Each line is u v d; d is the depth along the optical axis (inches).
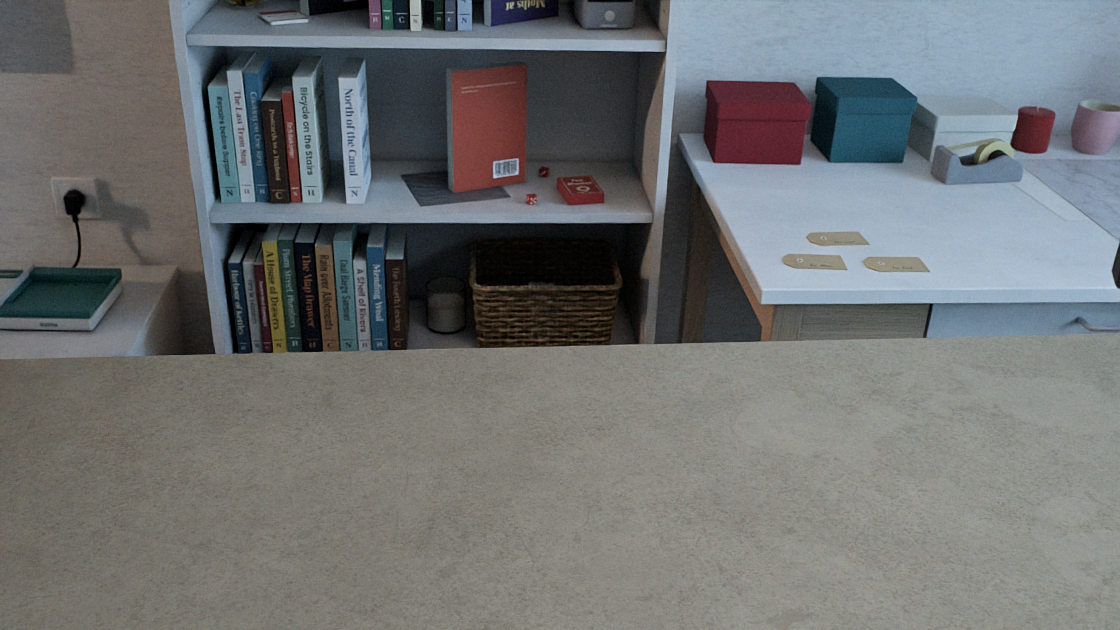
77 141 81.99
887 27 82.47
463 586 38.58
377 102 80.93
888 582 39.46
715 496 43.73
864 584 39.33
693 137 83.46
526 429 47.63
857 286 60.66
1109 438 48.42
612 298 79.17
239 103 71.28
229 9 73.62
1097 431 48.90
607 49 69.42
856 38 82.69
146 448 45.48
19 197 83.68
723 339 94.10
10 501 42.06
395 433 47.04
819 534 41.79
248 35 67.39
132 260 86.75
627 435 47.45
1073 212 71.77
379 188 77.57
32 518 41.19
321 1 72.80
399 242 79.92
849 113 77.35
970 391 51.69
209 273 74.31
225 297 77.40
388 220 73.72
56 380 50.04
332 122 81.38
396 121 81.70
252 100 71.33
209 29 68.36
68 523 41.00
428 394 49.95
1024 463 46.48
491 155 77.17
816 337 63.38
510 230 86.48
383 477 44.18
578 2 72.28
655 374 52.20
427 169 81.36
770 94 78.31
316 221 73.38
